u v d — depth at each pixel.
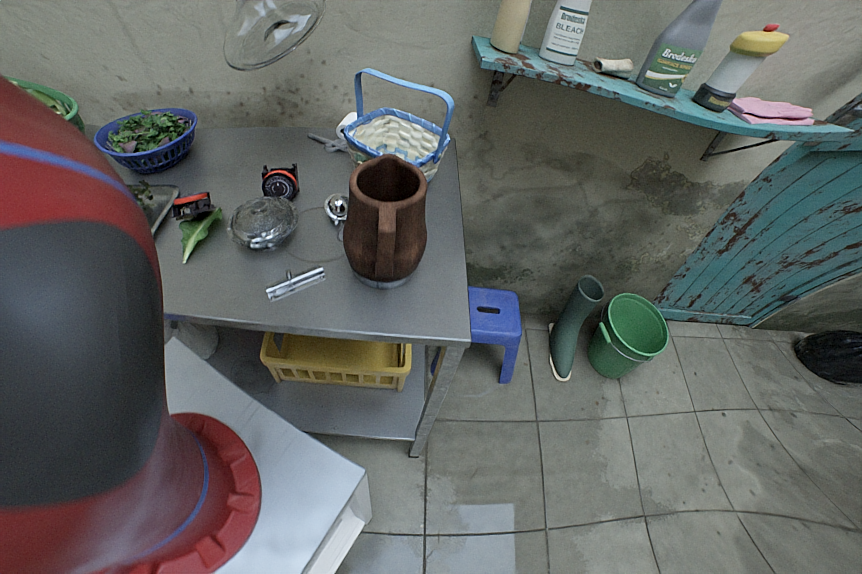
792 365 1.596
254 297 0.578
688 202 1.079
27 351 0.128
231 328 1.156
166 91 0.810
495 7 0.683
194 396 0.457
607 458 1.226
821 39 0.726
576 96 0.843
